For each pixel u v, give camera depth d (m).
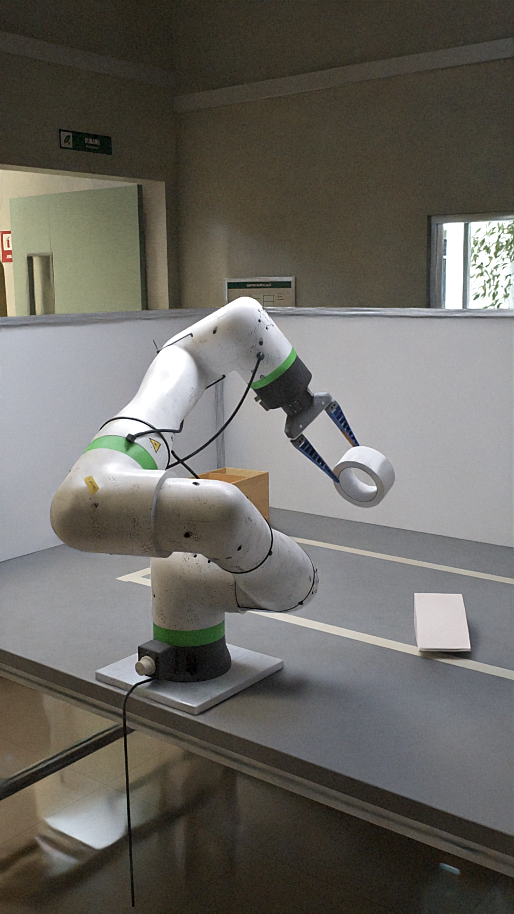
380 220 4.323
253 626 2.009
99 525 1.291
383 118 4.232
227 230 4.873
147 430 1.420
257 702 1.642
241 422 3.109
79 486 1.312
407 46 4.107
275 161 4.625
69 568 2.443
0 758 3.129
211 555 1.302
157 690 1.657
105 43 4.531
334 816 2.760
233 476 2.615
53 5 4.261
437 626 1.879
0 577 2.374
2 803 2.852
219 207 4.881
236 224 4.831
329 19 4.319
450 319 2.585
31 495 2.569
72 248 5.396
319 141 4.454
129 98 4.694
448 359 2.607
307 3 4.376
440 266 4.230
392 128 4.213
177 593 1.669
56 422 2.612
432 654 1.841
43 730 3.325
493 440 2.561
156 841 2.647
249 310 1.572
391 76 4.150
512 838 1.234
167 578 1.672
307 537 2.708
